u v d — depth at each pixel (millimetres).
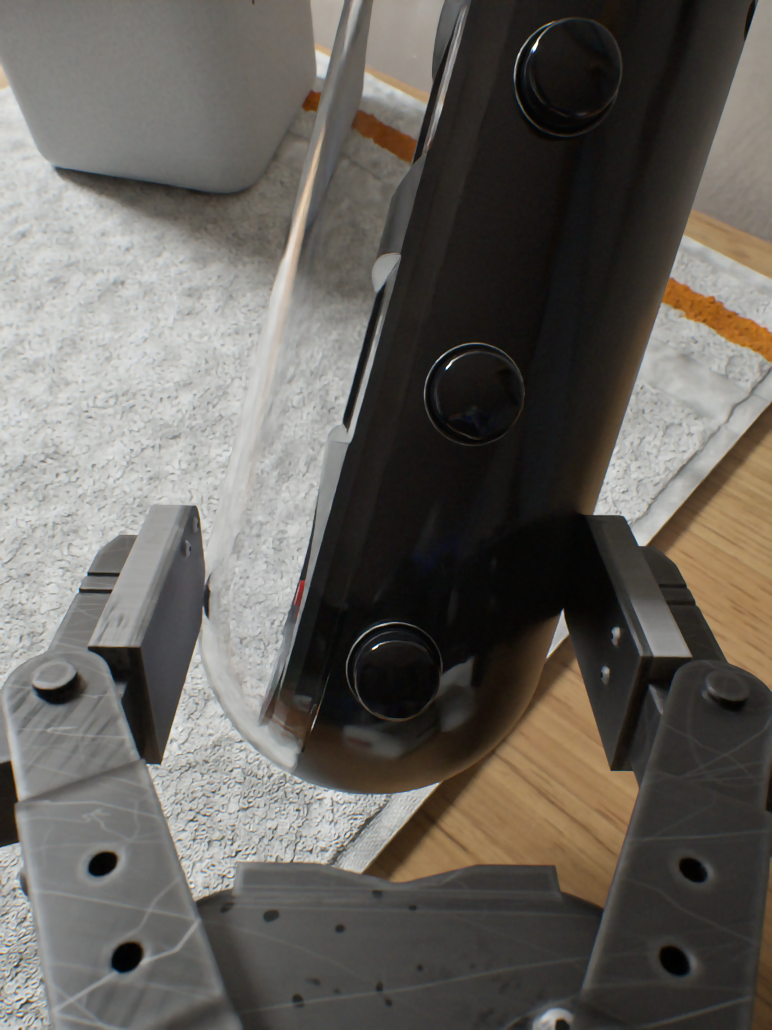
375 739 125
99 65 293
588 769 210
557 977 68
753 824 75
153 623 107
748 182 332
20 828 72
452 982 67
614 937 65
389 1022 65
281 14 316
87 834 71
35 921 64
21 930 188
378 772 131
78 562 241
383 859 199
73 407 274
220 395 276
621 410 133
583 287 116
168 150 317
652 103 114
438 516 118
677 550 244
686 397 272
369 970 68
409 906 73
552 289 115
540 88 104
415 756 129
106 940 63
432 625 121
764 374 277
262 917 72
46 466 261
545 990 67
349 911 72
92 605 113
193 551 130
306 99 371
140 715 107
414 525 118
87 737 87
